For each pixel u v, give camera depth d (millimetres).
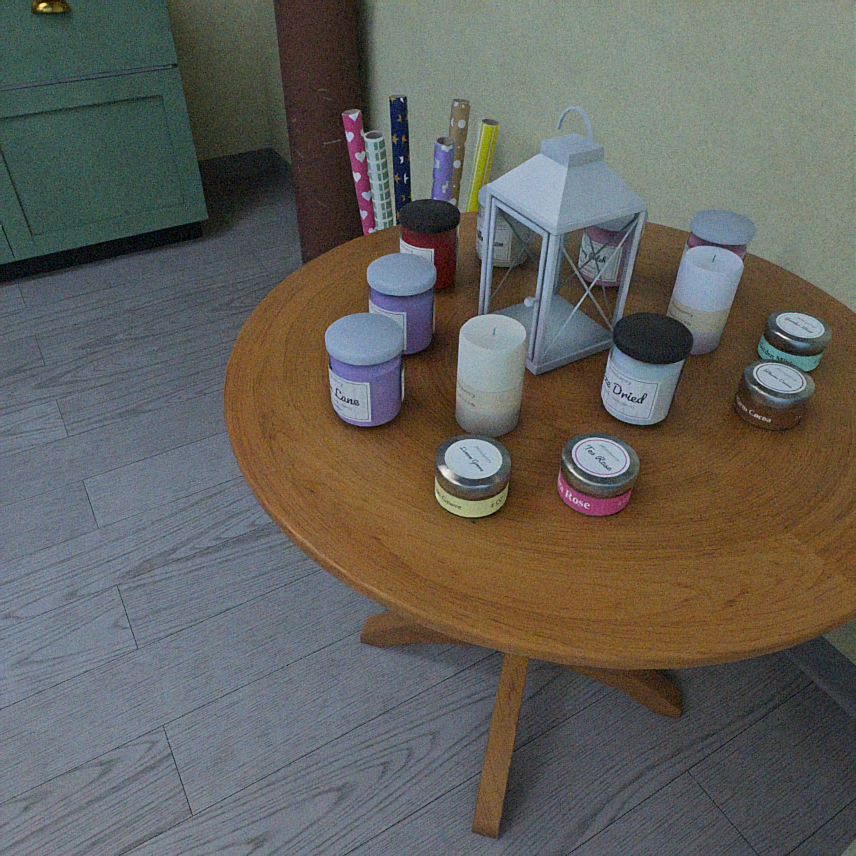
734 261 880
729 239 955
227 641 1460
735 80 1154
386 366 779
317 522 711
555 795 1246
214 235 2767
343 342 758
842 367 916
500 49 1627
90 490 1765
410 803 1233
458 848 1182
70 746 1297
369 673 1412
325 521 712
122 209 2490
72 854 1167
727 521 720
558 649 611
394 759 1288
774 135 1127
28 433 1915
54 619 1493
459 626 626
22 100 2157
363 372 770
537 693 1386
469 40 1713
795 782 1268
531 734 1326
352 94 2148
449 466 703
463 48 1744
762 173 1166
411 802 1234
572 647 612
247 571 1590
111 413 1981
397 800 1236
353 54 2090
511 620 631
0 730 1317
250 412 834
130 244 2633
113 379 2093
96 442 1893
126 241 2619
